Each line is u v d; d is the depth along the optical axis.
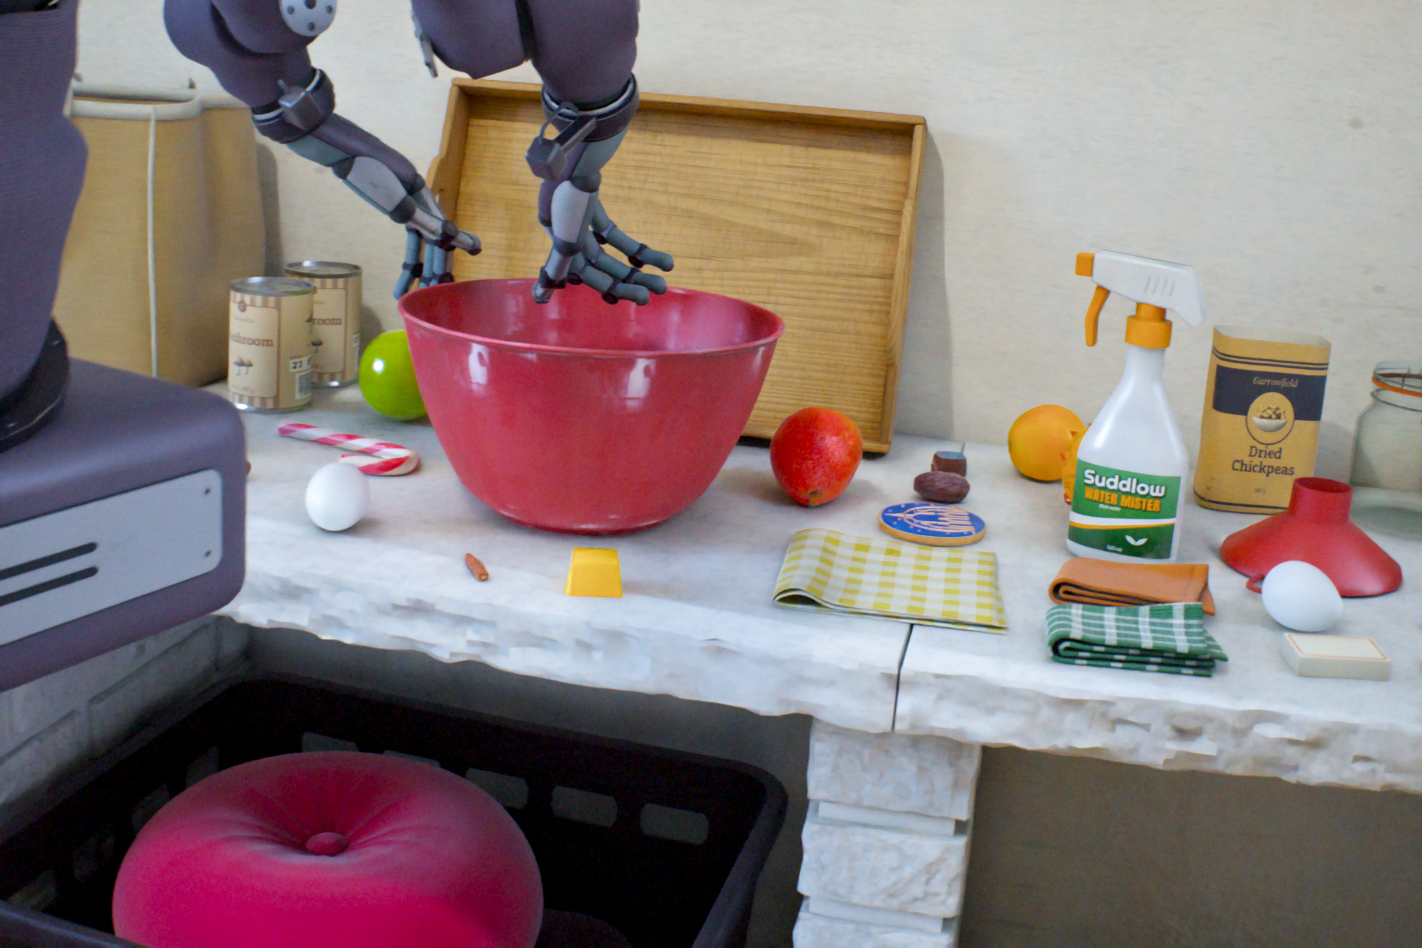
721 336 1.223
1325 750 0.863
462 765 1.453
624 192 1.439
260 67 1.062
